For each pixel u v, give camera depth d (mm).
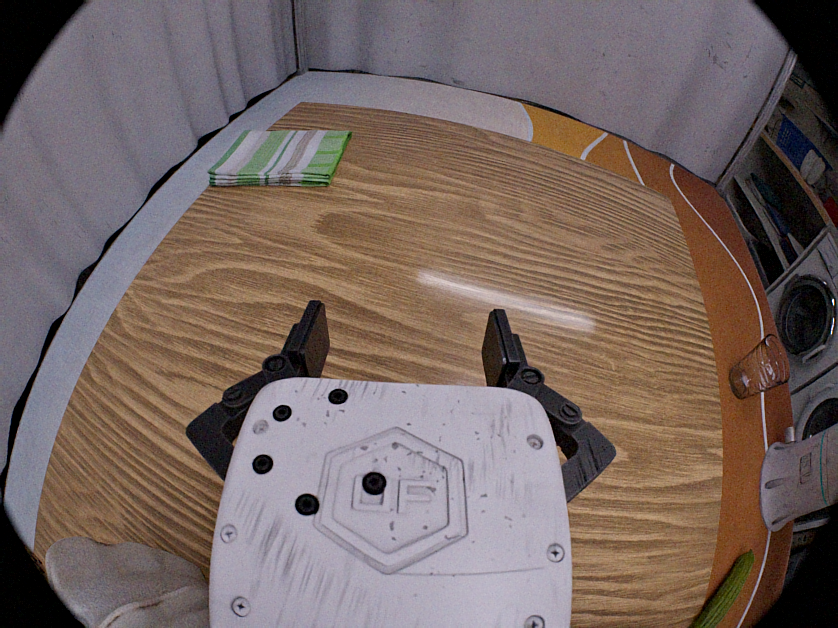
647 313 418
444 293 405
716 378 370
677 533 259
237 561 59
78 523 196
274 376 126
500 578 60
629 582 234
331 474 81
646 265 469
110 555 115
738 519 256
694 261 498
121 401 291
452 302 399
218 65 515
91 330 331
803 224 1195
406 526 71
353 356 354
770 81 361
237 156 507
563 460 310
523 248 456
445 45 672
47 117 196
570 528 272
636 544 258
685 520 266
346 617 51
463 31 622
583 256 461
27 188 213
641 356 380
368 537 68
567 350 377
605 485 295
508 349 142
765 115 423
